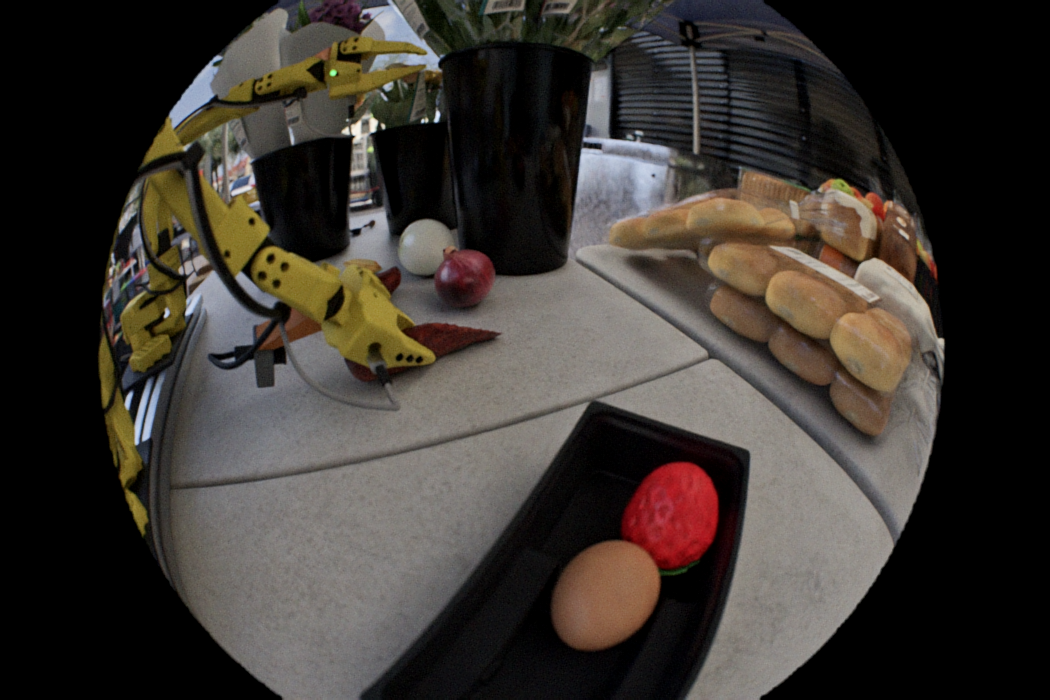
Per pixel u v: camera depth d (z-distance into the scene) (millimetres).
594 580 110
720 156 2116
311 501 180
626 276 496
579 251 589
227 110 163
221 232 116
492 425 251
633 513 144
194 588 86
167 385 207
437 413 257
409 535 171
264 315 148
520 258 467
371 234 712
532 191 414
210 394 252
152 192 142
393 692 69
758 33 985
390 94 482
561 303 414
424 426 245
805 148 1397
